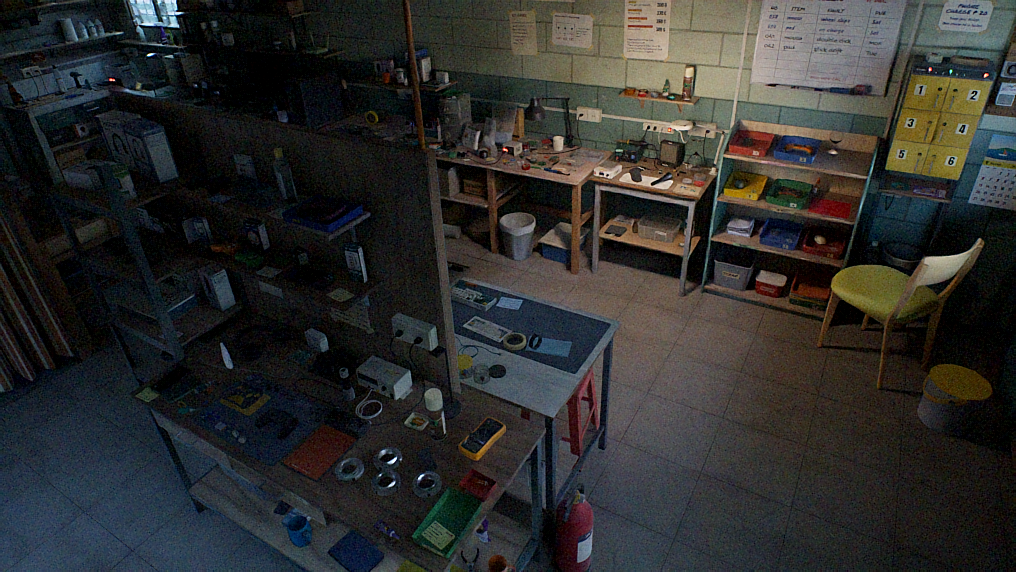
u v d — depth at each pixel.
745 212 4.083
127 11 6.659
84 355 3.803
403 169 1.914
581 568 2.410
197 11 5.710
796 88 3.563
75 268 3.837
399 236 2.072
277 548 2.430
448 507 1.877
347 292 2.177
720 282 4.054
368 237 2.161
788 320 3.818
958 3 3.004
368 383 2.336
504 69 4.547
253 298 2.804
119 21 6.824
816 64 3.458
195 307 2.803
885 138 3.450
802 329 3.734
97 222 3.798
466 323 2.687
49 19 6.373
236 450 2.118
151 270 2.483
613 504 2.733
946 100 3.010
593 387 2.972
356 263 2.186
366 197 2.067
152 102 2.520
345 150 2.012
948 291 3.141
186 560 2.586
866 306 3.165
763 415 3.145
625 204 4.552
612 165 3.986
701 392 3.313
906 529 2.542
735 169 3.983
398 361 2.427
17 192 4.162
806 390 3.283
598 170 3.978
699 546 2.533
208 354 2.590
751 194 3.676
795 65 3.517
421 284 2.130
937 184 3.363
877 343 3.584
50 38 6.424
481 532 2.383
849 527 2.567
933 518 2.578
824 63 3.434
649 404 3.256
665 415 3.182
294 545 2.438
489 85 4.682
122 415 3.370
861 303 3.187
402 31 4.867
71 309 3.733
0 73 3.165
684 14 3.714
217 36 5.783
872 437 2.979
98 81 6.906
